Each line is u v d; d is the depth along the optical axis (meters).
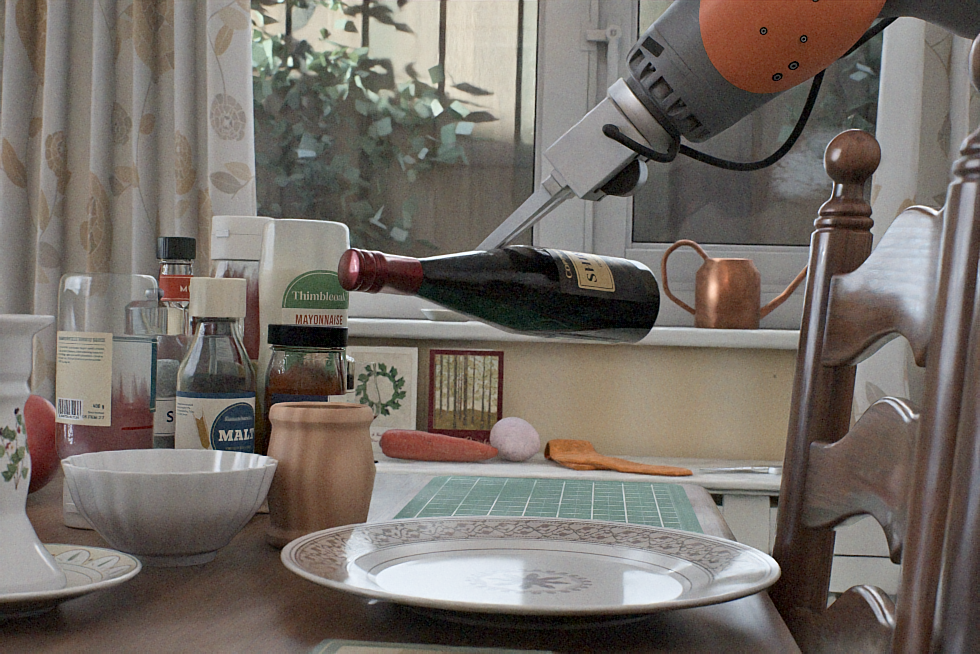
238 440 1.028
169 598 0.727
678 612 0.725
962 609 0.475
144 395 0.942
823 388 0.949
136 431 0.937
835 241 0.949
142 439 0.941
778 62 1.060
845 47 1.071
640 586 0.745
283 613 0.699
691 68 1.069
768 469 1.844
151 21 1.918
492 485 1.197
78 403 0.934
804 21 1.041
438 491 1.149
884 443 0.820
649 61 1.085
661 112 1.098
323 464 0.867
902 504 0.762
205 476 0.786
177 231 1.889
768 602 0.772
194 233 1.910
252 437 1.044
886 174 1.849
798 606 0.951
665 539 0.832
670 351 2.015
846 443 0.892
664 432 2.016
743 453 2.008
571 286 1.144
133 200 1.899
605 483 1.230
